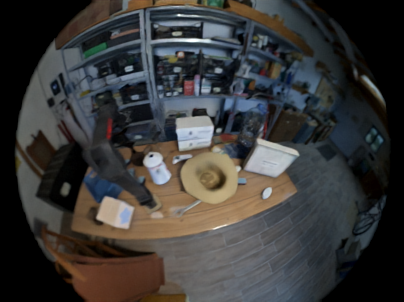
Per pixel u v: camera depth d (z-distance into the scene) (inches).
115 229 15.21
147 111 42.93
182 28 21.70
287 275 21.22
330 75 42.56
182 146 30.65
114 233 14.56
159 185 24.09
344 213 34.02
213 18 22.98
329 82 51.10
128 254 28.08
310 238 31.75
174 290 20.61
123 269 14.81
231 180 22.45
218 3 14.38
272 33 24.66
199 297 19.07
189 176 22.42
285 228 39.14
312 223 37.67
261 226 41.48
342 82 50.74
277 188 24.86
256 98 50.80
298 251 28.77
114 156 8.61
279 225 40.76
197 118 30.15
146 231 16.57
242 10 15.99
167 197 22.28
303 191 53.68
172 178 25.74
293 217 42.65
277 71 38.63
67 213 28.46
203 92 43.07
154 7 12.00
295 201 49.31
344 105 75.46
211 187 24.69
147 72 30.29
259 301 14.59
